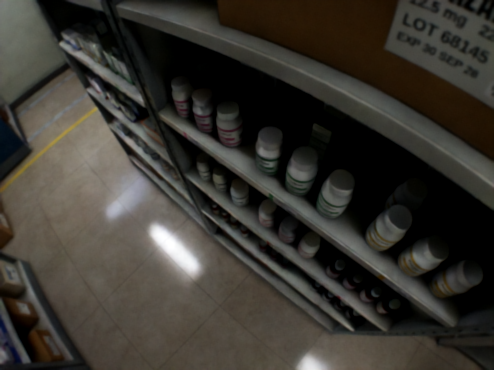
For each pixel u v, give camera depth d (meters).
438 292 0.434
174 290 1.619
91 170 2.148
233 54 0.344
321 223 0.551
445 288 0.411
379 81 0.257
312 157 0.505
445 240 0.403
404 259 0.467
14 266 1.526
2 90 2.517
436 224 0.532
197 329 1.491
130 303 1.574
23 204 1.998
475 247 0.494
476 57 0.167
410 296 0.464
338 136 0.565
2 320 1.014
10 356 0.899
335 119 0.509
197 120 0.661
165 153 1.099
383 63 0.239
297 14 0.263
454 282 0.390
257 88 0.780
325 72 0.285
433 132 0.235
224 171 0.906
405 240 0.519
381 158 0.631
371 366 1.315
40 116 2.623
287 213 0.936
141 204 1.953
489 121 0.193
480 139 0.212
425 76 0.215
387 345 1.369
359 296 0.773
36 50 2.609
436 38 0.182
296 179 0.531
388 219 0.433
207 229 1.697
